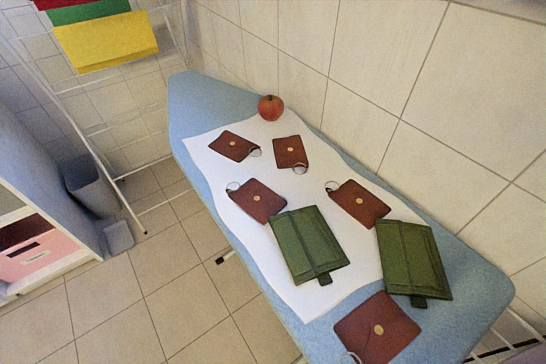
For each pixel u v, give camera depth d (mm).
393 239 448
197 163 611
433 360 355
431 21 391
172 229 1493
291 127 690
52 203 1137
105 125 1527
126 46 953
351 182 556
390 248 438
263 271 439
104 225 1521
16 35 952
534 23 305
